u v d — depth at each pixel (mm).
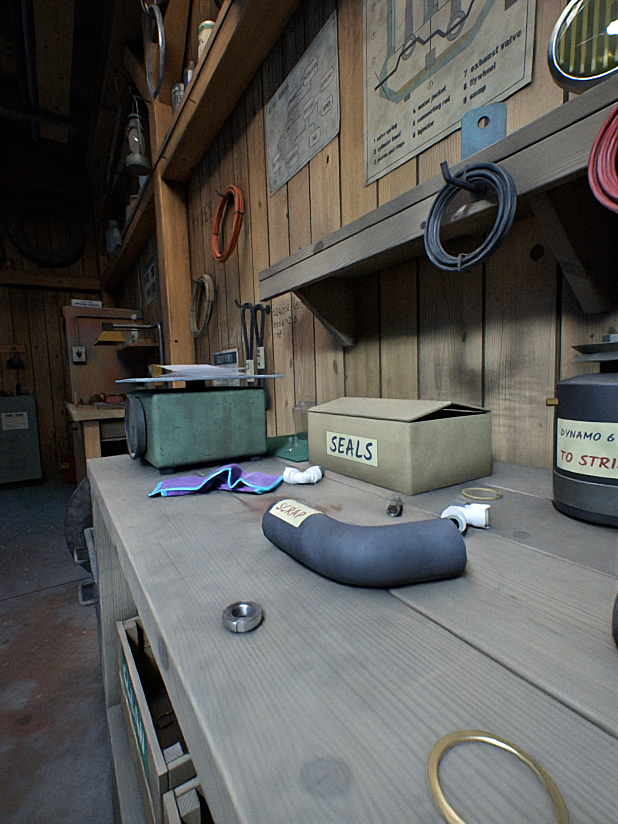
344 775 173
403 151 914
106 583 857
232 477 608
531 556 364
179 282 2258
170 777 530
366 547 306
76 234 4557
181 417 716
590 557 360
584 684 218
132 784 708
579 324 640
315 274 851
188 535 438
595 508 421
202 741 201
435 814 157
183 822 477
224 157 1771
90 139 3994
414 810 159
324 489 595
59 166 4427
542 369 692
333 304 1055
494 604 292
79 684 1406
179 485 606
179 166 2063
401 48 897
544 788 166
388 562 301
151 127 2231
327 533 324
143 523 481
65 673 1462
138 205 2695
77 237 4562
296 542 344
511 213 464
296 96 1257
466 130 557
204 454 742
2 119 4233
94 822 975
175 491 587
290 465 770
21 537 2769
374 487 597
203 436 739
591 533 411
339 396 1187
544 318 683
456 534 320
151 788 574
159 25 1675
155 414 695
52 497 3707
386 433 579
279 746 187
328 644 254
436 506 505
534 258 691
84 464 3334
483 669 230
